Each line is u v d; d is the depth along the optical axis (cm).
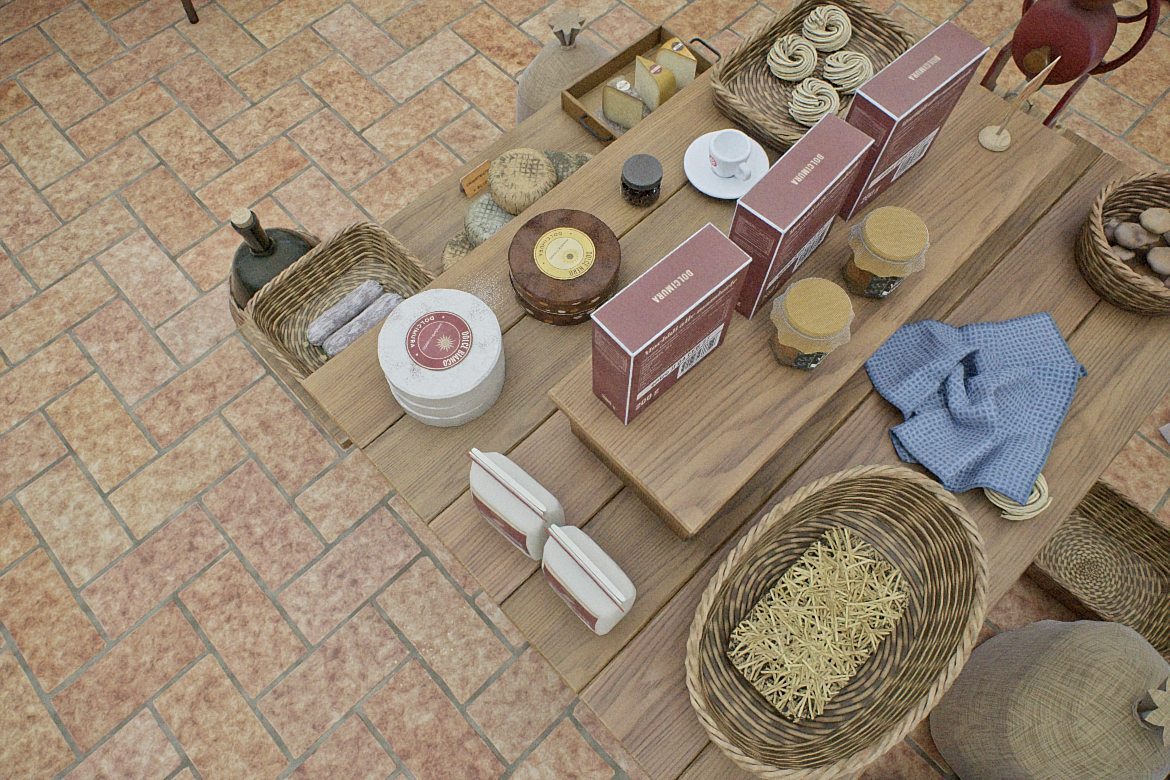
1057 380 94.1
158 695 155.7
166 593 164.0
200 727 152.9
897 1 235.0
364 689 155.4
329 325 136.2
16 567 166.7
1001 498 86.9
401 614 161.4
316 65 227.4
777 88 116.7
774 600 82.5
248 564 166.5
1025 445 90.6
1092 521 166.5
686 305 66.3
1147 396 95.5
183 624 161.2
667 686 82.4
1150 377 96.6
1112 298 99.5
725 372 82.3
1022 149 94.2
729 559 77.4
